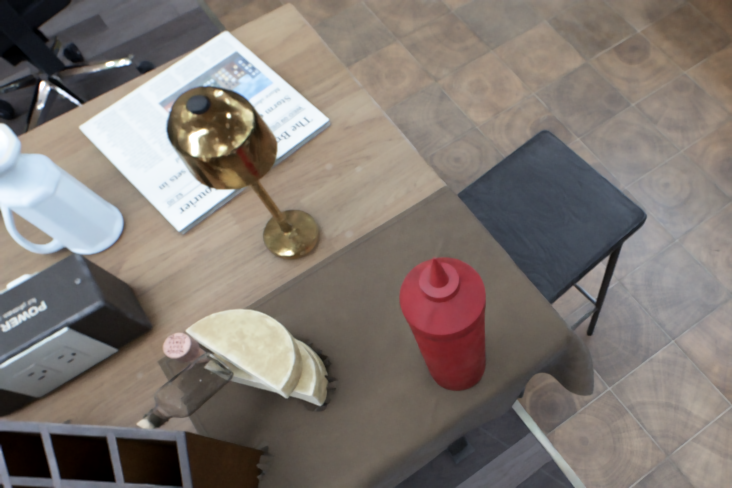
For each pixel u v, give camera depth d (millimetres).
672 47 1906
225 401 540
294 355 472
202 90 411
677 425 1469
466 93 1842
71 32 1937
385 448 522
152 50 1910
